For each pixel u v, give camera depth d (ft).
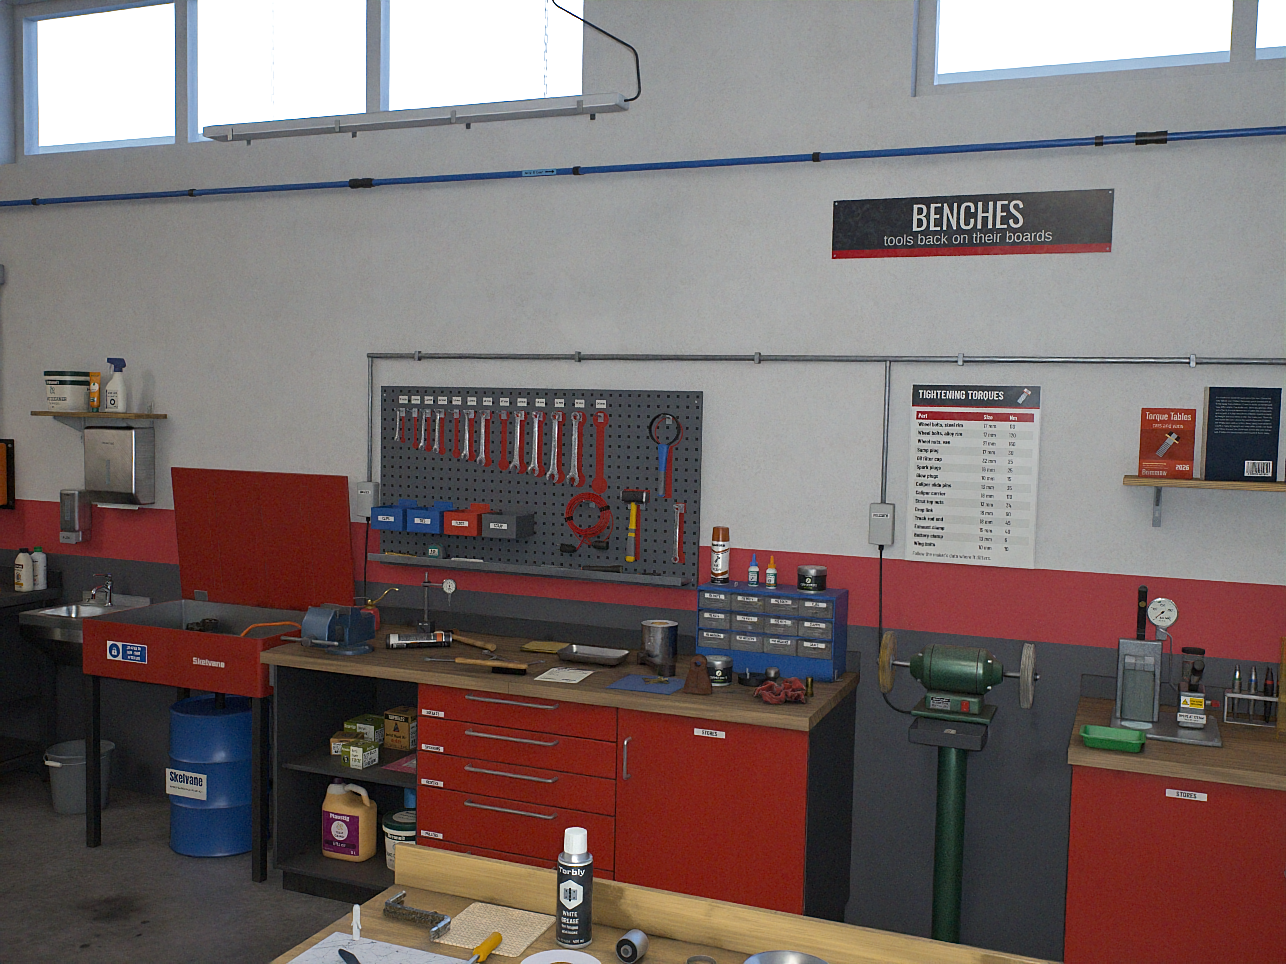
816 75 13.840
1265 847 10.519
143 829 16.776
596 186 14.943
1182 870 10.782
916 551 13.652
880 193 13.640
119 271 17.901
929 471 13.549
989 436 13.284
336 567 16.441
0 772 17.923
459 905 7.630
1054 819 13.297
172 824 16.016
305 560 16.615
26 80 18.903
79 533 18.193
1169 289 12.573
